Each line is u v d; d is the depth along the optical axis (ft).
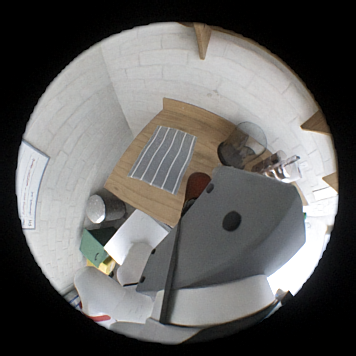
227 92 0.927
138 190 1.269
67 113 0.669
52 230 0.814
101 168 2.610
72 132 1.056
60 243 1.017
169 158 1.411
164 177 1.328
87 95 0.837
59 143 0.830
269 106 0.692
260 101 0.729
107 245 1.246
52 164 0.808
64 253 1.065
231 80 0.701
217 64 0.536
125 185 1.269
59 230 1.092
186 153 1.450
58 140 0.773
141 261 0.880
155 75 0.986
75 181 1.664
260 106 0.803
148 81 1.138
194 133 1.595
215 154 1.516
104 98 1.320
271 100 0.578
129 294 0.331
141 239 1.366
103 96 1.244
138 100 1.711
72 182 1.560
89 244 1.769
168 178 1.329
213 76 0.763
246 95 0.794
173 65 0.746
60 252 0.893
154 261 0.181
